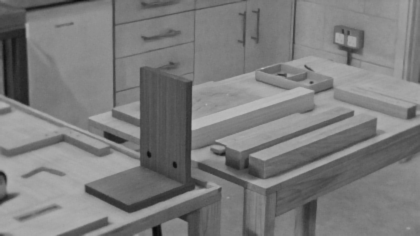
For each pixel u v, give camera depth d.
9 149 2.038
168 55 3.939
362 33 4.255
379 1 4.170
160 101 1.888
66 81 3.530
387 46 4.194
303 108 2.405
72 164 2.018
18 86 3.104
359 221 3.685
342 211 3.770
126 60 3.767
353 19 4.293
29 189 1.882
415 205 3.848
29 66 3.328
